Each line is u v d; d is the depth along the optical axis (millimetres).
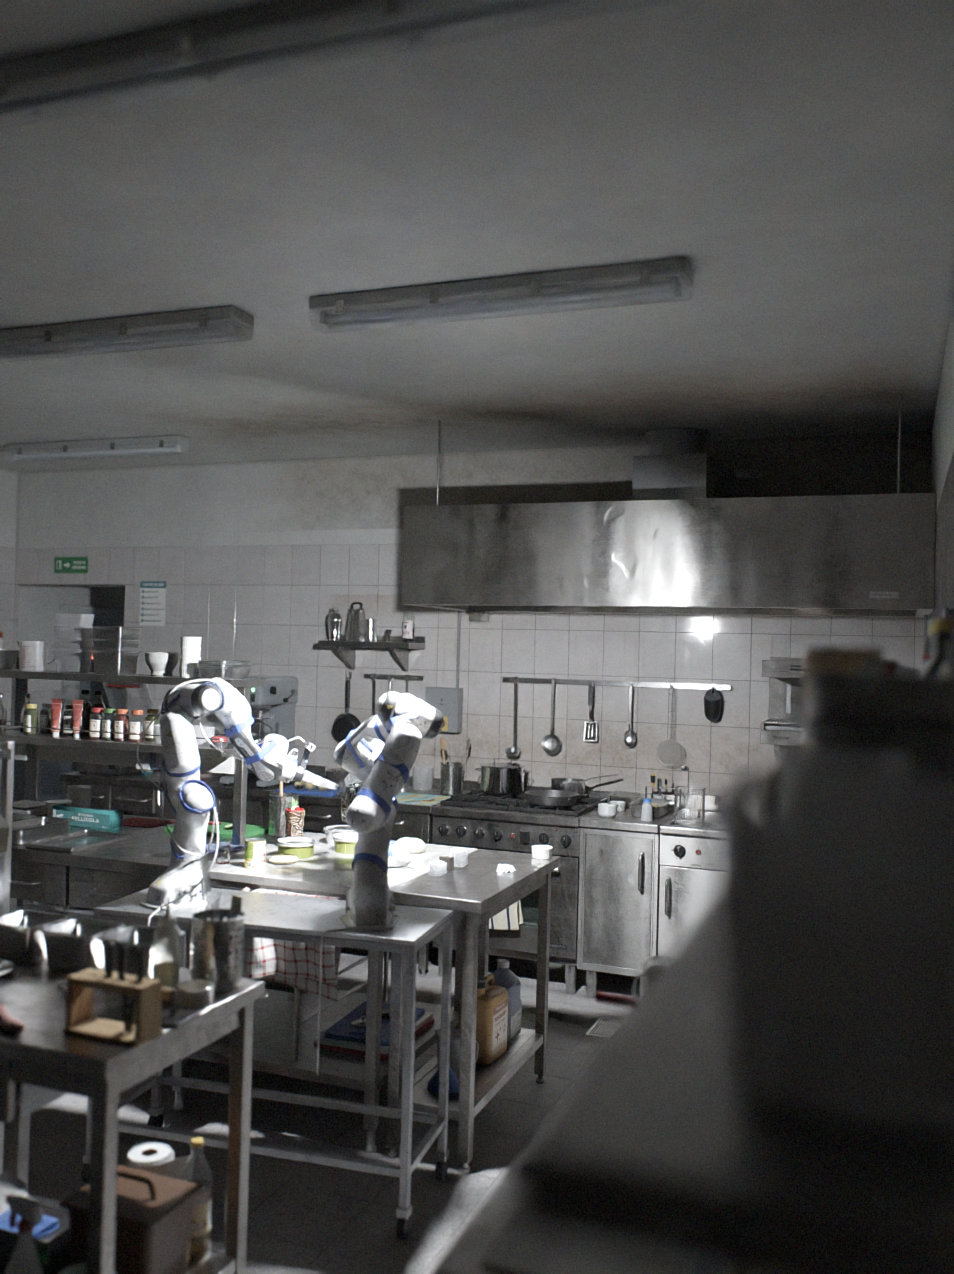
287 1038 4120
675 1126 504
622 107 2360
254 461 7015
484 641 6418
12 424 6017
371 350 4334
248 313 3894
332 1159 3240
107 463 7247
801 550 4868
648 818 5403
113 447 6340
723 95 2299
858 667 1398
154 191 2864
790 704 5674
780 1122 511
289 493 6919
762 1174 459
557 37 2099
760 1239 442
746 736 5861
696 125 2431
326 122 2463
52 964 2813
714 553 5006
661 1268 1487
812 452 5773
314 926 3316
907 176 2658
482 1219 1611
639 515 5137
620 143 2526
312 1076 3808
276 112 2423
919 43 2086
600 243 3143
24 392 5231
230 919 2750
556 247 3183
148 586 7293
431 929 3343
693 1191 452
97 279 3571
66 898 4206
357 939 3232
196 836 3565
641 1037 620
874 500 4762
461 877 3948
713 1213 449
